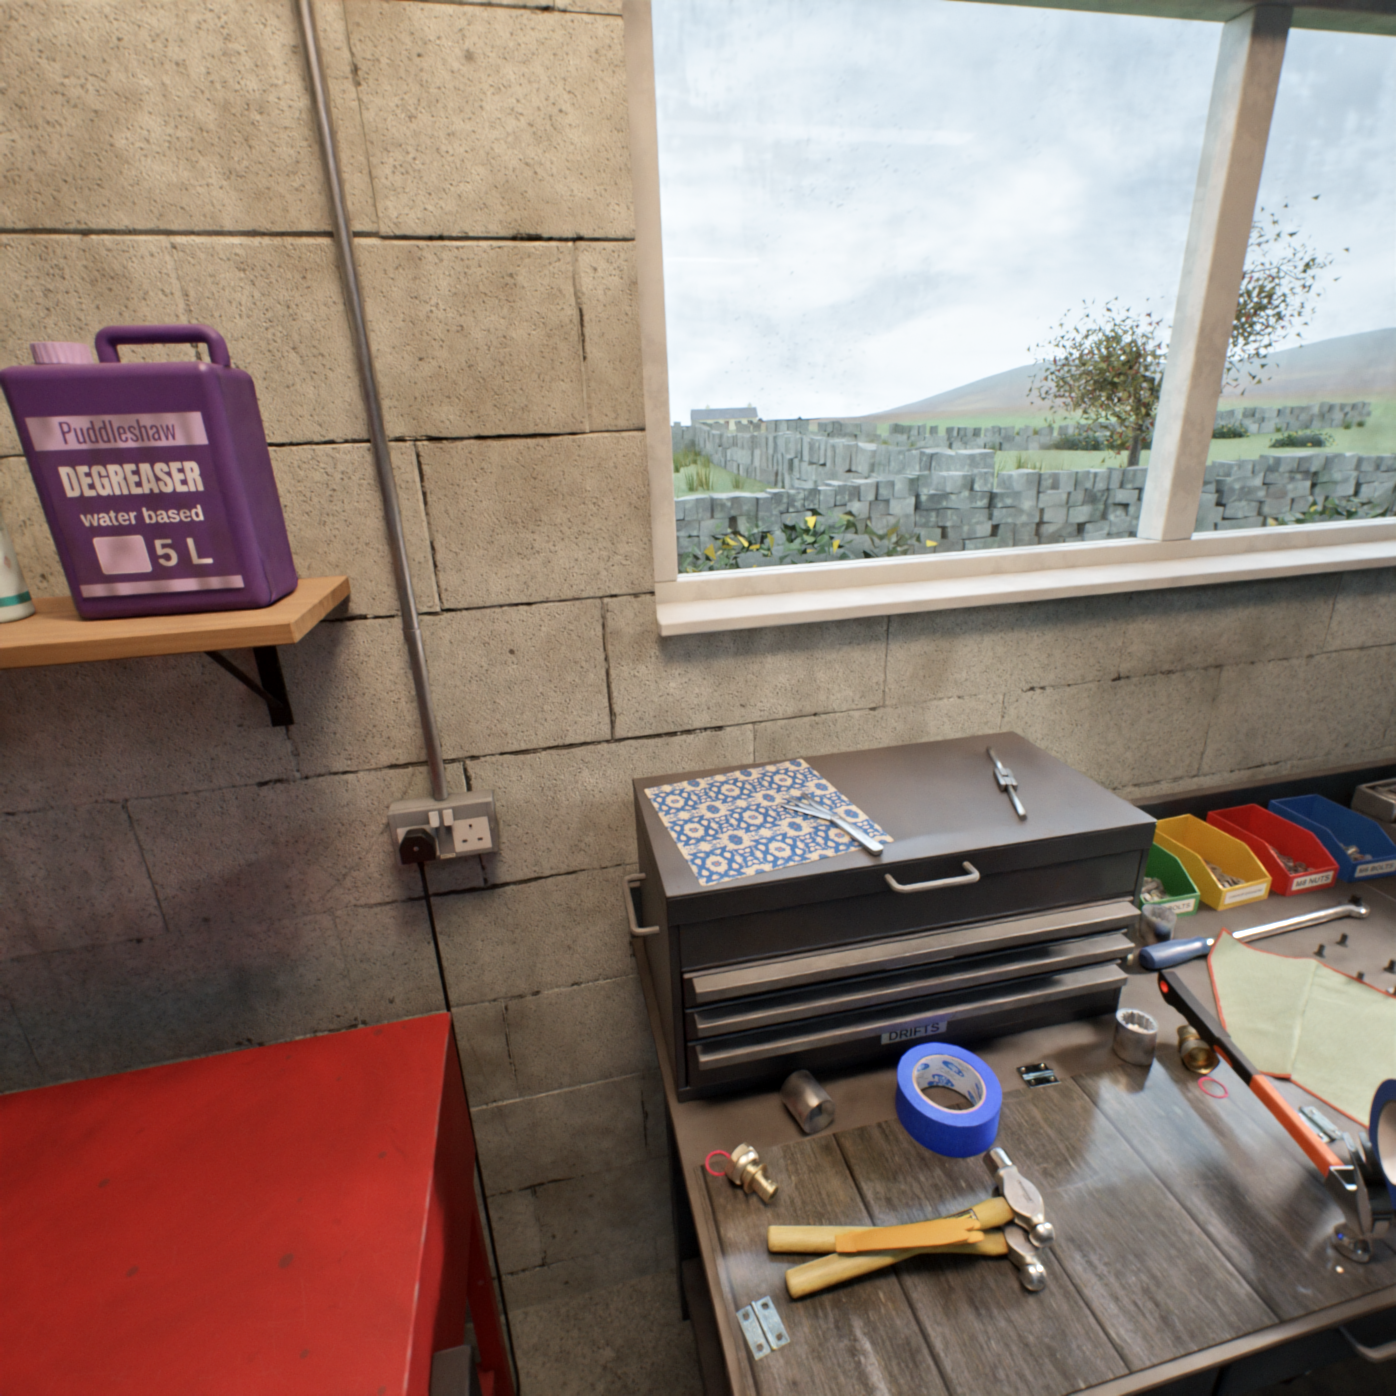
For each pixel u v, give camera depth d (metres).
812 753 1.216
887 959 0.858
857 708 1.206
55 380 0.681
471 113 0.837
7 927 1.022
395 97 0.817
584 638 1.068
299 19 0.763
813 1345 0.659
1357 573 1.346
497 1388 1.290
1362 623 1.388
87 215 0.794
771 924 0.842
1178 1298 0.683
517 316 0.914
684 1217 1.366
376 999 1.187
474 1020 1.243
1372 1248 0.702
